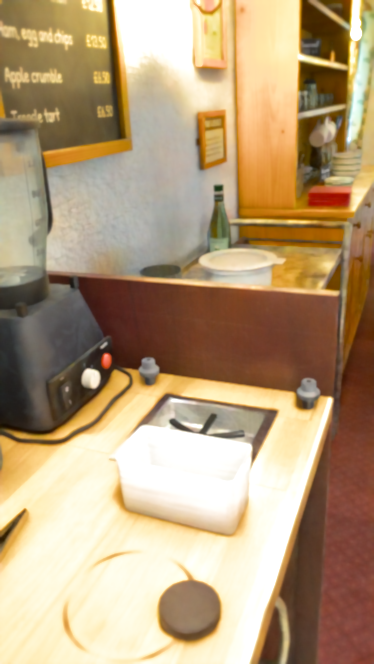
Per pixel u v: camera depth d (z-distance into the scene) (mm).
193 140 1823
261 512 613
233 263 1241
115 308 927
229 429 834
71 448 748
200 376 914
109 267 1406
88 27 1188
